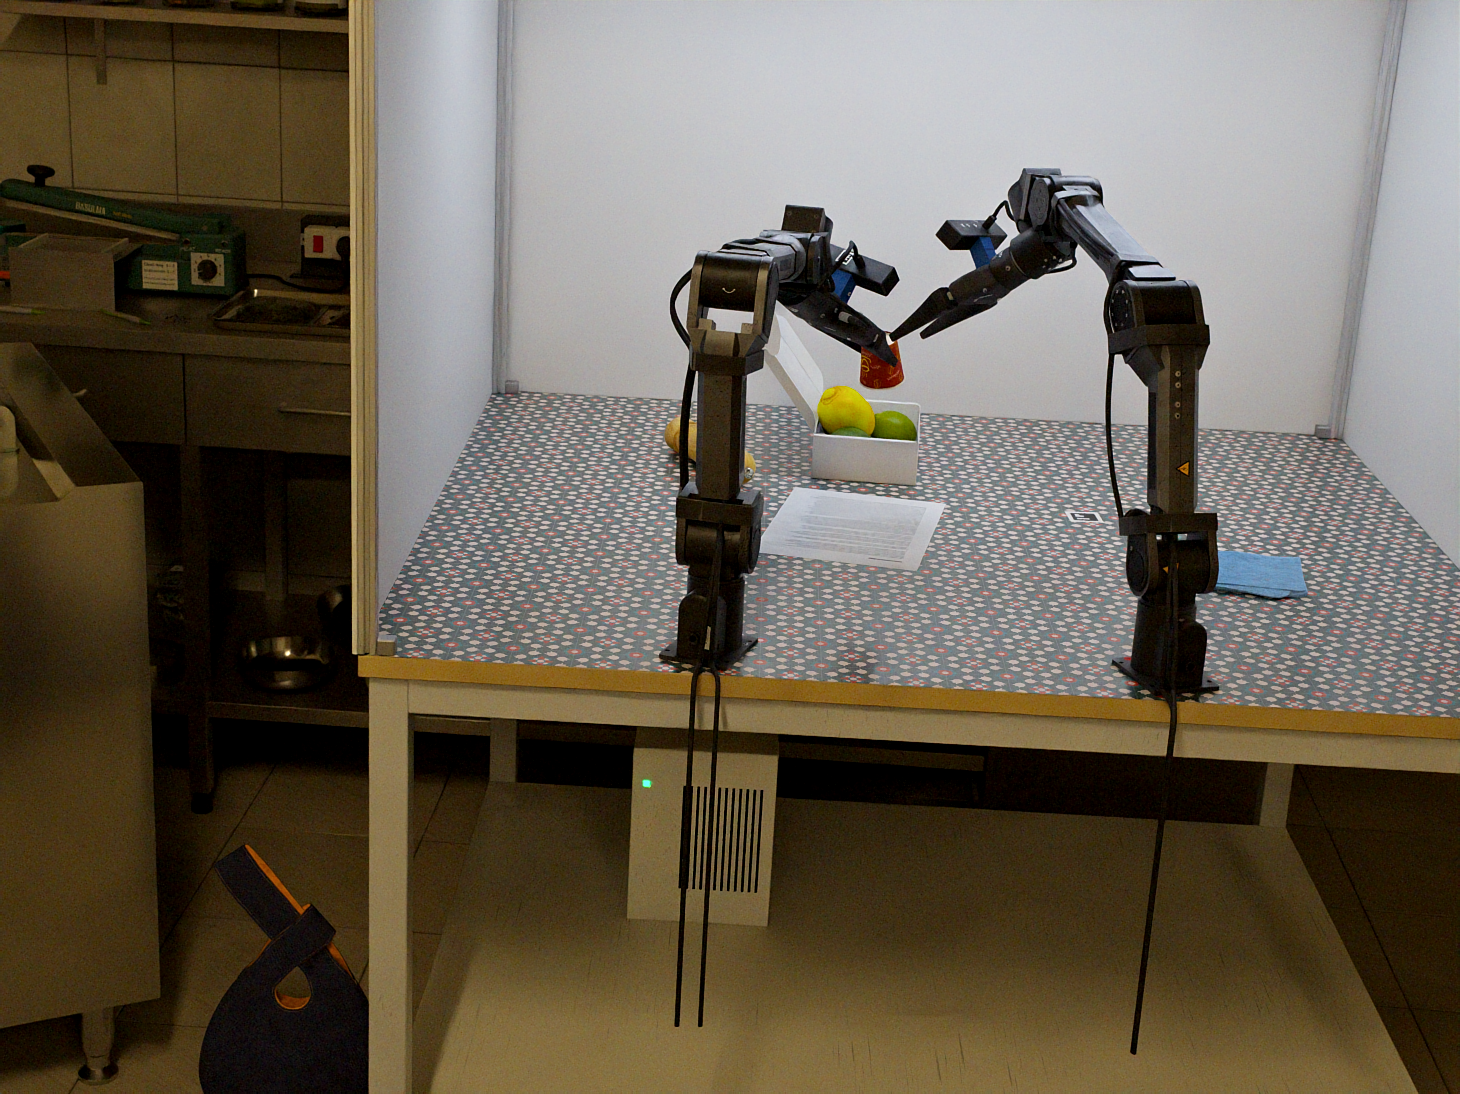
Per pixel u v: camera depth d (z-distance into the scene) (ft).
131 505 9.304
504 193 10.939
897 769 14.117
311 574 14.617
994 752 12.494
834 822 11.549
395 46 7.823
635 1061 9.248
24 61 13.664
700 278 7.523
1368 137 10.795
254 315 12.121
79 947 9.821
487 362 10.997
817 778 13.923
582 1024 9.508
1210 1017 9.834
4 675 9.285
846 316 8.793
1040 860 11.245
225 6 13.185
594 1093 9.003
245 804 13.161
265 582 14.431
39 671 9.348
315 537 14.532
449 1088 8.987
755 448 10.521
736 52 10.753
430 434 9.187
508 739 11.754
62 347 12.087
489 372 11.102
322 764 13.763
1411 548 9.522
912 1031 9.589
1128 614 8.533
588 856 11.033
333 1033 9.856
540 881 10.751
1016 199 8.869
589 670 7.725
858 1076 9.223
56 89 13.706
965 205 10.956
